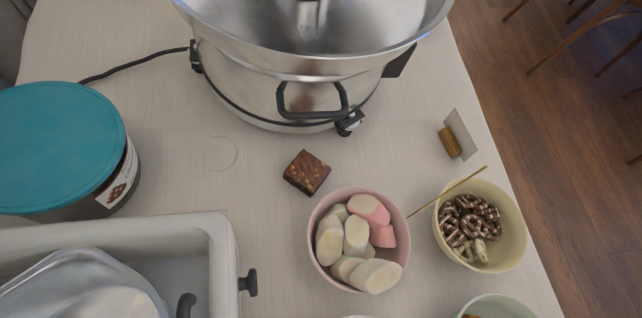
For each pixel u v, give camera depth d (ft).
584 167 5.170
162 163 1.609
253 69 1.310
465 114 2.055
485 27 6.191
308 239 1.374
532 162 5.046
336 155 1.787
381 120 1.931
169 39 1.924
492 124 5.232
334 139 1.827
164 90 1.779
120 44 1.856
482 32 6.118
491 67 5.769
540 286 1.666
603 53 6.418
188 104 1.769
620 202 4.996
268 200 1.621
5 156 1.181
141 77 1.790
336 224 1.427
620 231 4.780
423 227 1.695
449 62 2.224
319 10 1.372
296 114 1.335
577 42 6.439
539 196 4.807
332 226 1.407
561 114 5.569
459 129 1.832
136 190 1.536
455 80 2.164
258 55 1.101
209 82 1.632
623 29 6.832
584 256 4.517
